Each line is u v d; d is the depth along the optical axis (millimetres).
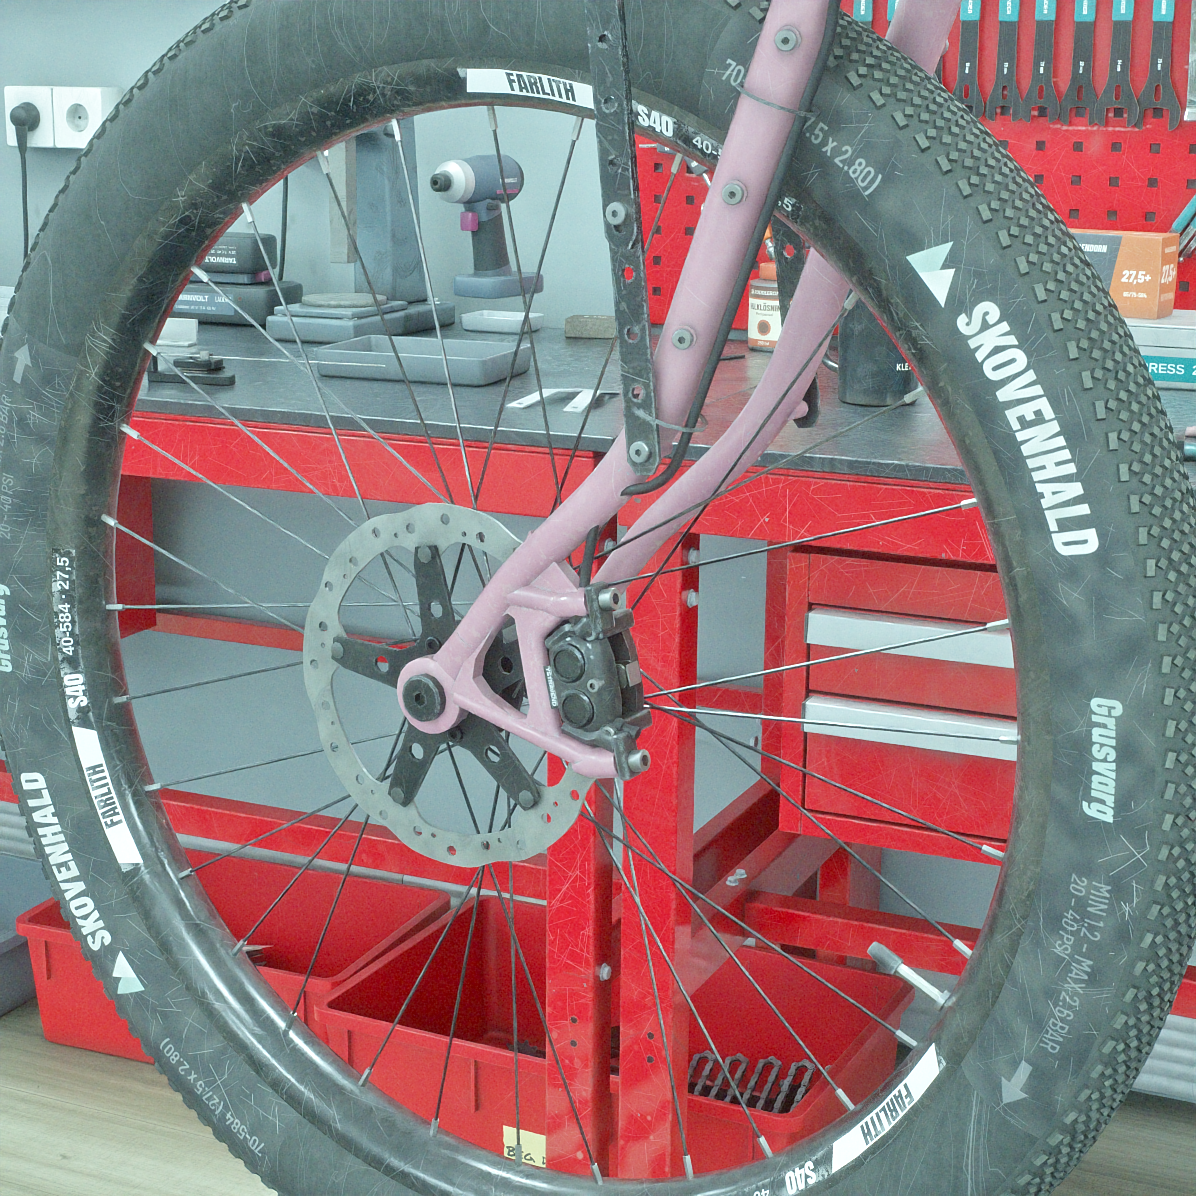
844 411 2099
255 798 3157
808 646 1962
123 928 1215
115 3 2963
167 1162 2485
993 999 936
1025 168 2477
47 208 3085
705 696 2748
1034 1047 916
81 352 1152
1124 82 2397
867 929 2203
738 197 865
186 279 1136
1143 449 857
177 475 2151
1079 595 865
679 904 2049
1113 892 884
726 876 2285
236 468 2119
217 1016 1200
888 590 1914
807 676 1969
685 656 1992
